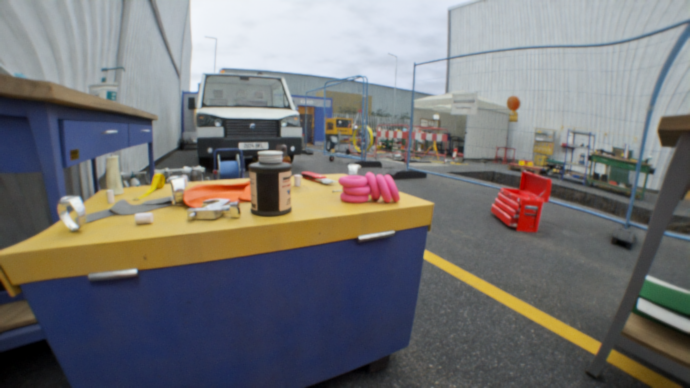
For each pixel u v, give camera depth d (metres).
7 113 0.408
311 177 0.939
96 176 1.699
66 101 0.457
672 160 0.476
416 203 0.696
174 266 0.431
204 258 0.453
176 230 0.437
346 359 0.696
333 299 0.620
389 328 0.747
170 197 0.613
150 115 1.624
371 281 0.664
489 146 10.203
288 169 0.542
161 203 0.575
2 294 0.559
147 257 0.402
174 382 0.469
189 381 0.487
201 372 0.497
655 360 0.525
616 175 6.806
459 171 6.154
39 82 0.393
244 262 0.494
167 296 0.434
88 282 0.350
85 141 0.637
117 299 0.385
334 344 0.659
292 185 0.855
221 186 0.746
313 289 0.585
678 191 0.473
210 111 4.409
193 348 0.478
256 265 0.508
